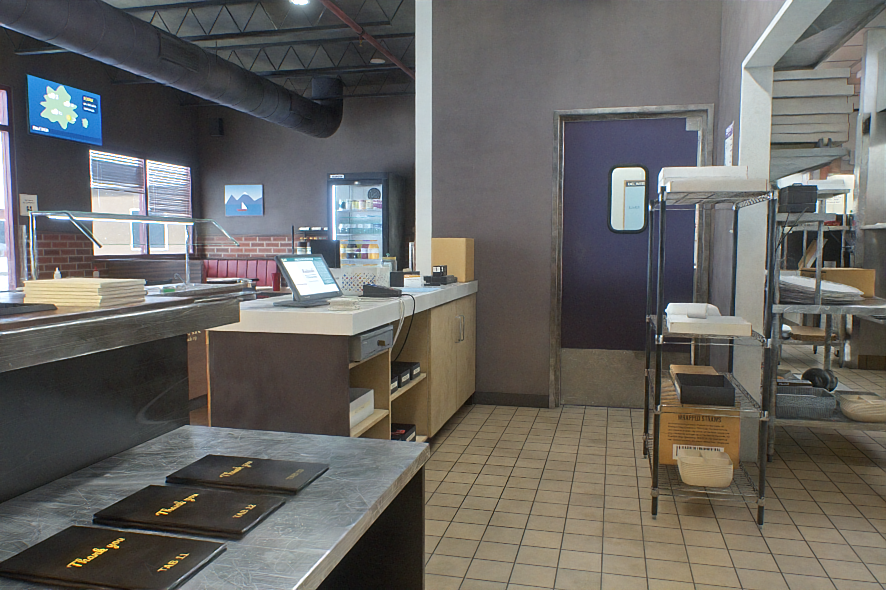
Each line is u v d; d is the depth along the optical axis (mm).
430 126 5018
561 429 4414
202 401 5007
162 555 828
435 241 4730
